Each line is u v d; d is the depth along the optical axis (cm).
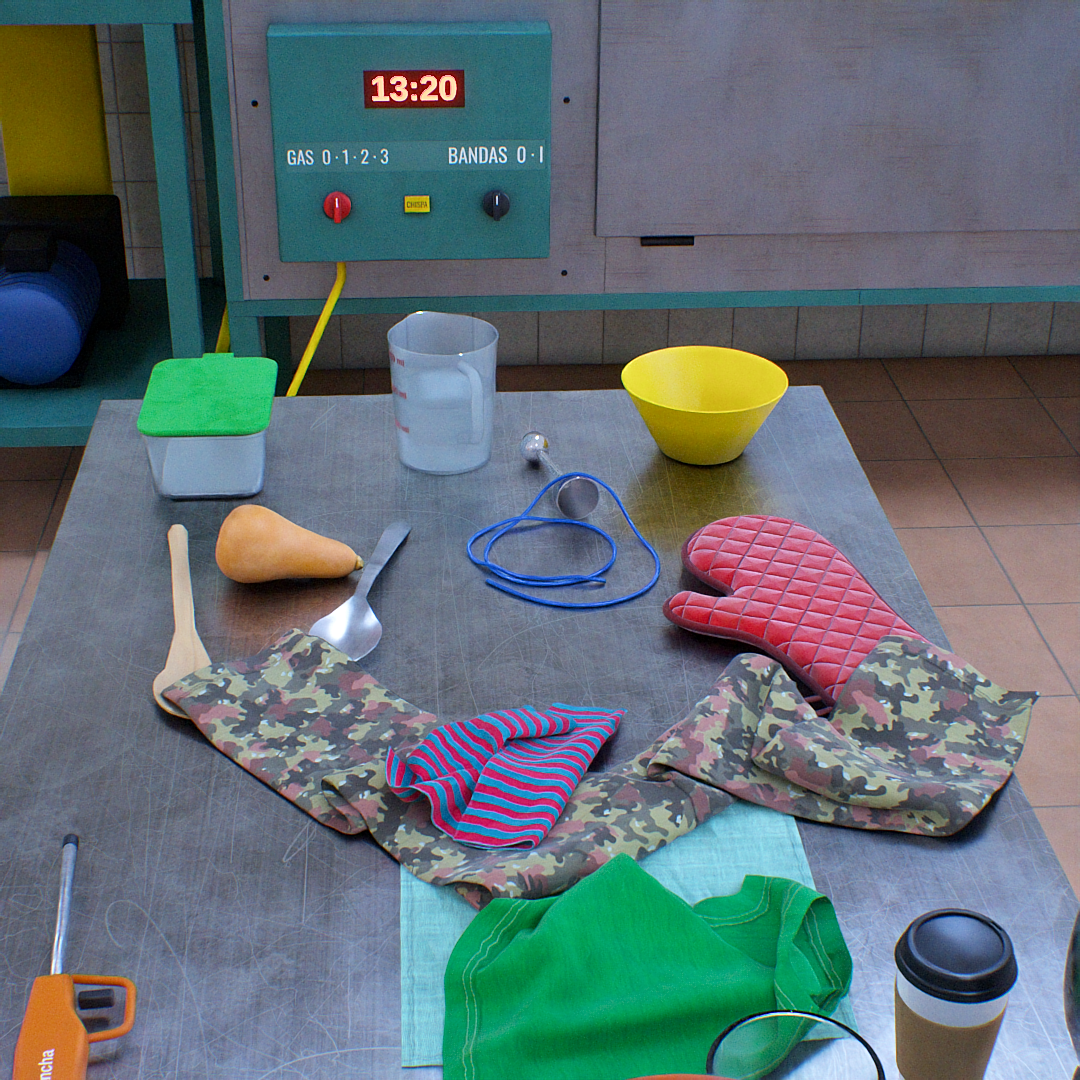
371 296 320.4
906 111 309.0
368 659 147.6
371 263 317.6
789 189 314.0
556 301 323.1
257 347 323.4
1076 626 328.3
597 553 163.2
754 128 308.6
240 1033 110.6
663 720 140.2
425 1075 107.6
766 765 130.9
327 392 416.1
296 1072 107.8
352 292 319.8
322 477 176.1
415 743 136.5
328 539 157.8
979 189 316.3
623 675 145.7
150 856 125.3
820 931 118.3
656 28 299.8
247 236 313.9
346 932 118.6
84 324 341.2
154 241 410.5
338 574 157.8
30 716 140.1
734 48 302.1
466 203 306.5
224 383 176.6
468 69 296.1
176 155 306.6
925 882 123.5
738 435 175.6
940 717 138.6
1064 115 311.1
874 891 122.6
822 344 432.9
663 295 323.9
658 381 184.1
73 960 116.1
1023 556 350.9
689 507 171.1
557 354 429.6
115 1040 110.0
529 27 295.8
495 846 124.2
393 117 298.9
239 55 299.6
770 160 311.4
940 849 126.6
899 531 359.4
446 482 175.3
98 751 136.1
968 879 123.8
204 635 150.6
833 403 412.6
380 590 157.2
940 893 122.5
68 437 329.5
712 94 305.5
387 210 306.1
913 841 127.3
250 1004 112.8
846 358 435.0
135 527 166.9
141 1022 111.3
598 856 121.9
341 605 152.0
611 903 116.0
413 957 116.4
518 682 144.7
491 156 302.9
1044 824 277.5
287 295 319.3
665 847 126.4
